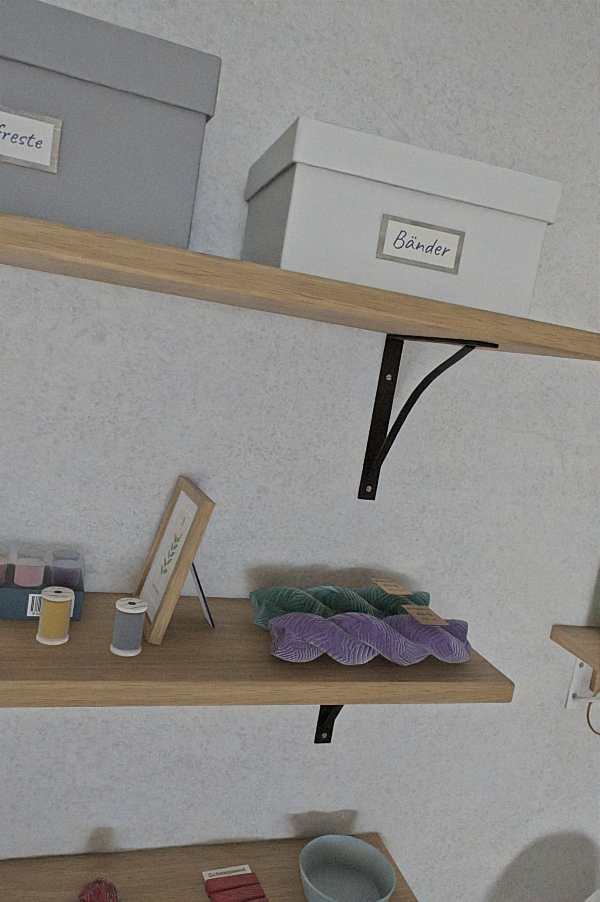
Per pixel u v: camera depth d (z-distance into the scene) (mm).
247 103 716
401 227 563
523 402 880
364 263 562
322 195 544
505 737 968
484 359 852
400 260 568
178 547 678
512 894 1025
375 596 768
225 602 786
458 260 580
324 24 725
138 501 756
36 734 768
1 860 781
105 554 755
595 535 952
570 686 982
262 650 680
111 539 754
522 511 909
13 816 776
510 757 977
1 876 756
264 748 857
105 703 574
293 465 802
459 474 871
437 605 895
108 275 569
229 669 630
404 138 773
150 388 738
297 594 726
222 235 732
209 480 775
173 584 648
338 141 535
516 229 590
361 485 827
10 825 777
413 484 854
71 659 601
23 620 659
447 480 867
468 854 985
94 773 796
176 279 495
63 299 697
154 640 651
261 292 512
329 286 527
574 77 822
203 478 773
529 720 975
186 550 646
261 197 654
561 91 820
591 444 923
